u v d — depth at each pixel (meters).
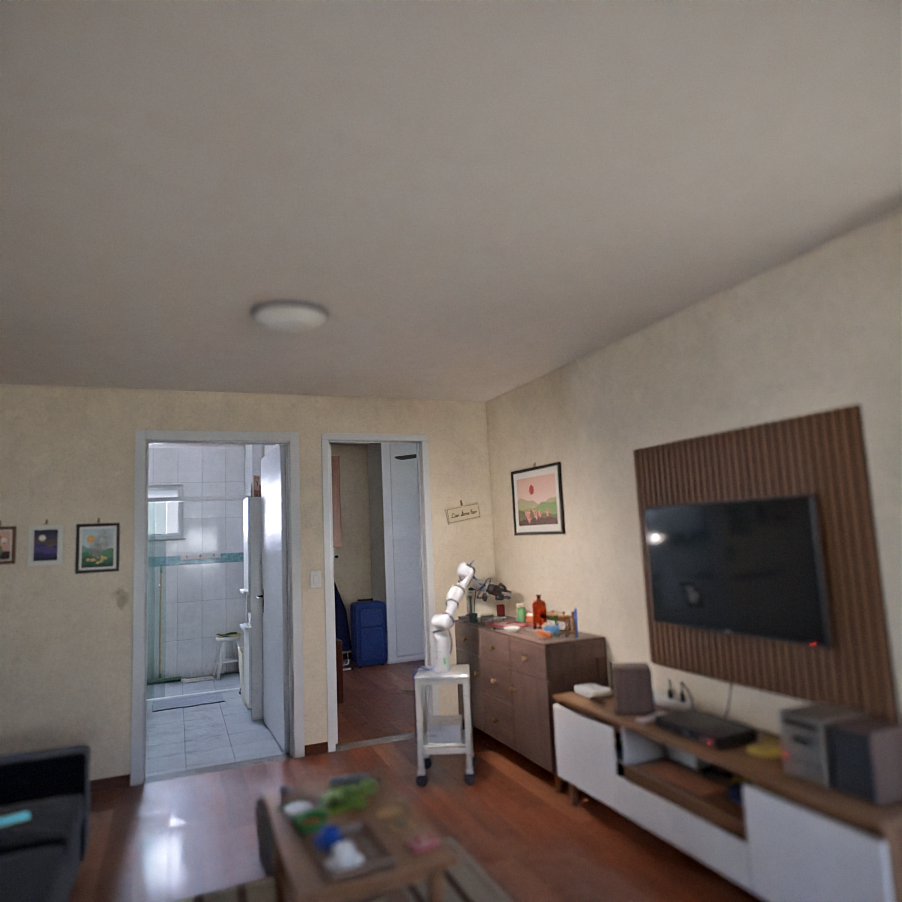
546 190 2.027
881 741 2.049
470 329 3.387
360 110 1.605
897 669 2.269
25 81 1.453
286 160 1.802
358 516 8.159
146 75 1.452
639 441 3.538
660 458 3.344
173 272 2.507
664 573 3.201
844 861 1.997
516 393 4.820
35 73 1.430
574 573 4.108
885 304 2.313
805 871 2.120
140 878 2.898
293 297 2.824
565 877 2.744
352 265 2.520
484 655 4.368
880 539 2.326
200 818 3.502
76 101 1.525
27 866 2.219
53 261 2.364
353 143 1.738
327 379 4.314
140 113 1.578
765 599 2.652
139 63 1.415
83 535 4.100
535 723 3.746
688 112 1.672
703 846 2.529
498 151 1.806
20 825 2.544
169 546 7.312
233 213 2.079
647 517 3.318
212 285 2.651
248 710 5.694
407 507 7.802
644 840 3.032
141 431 4.300
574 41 1.409
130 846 3.213
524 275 2.699
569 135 1.747
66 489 4.106
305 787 2.721
